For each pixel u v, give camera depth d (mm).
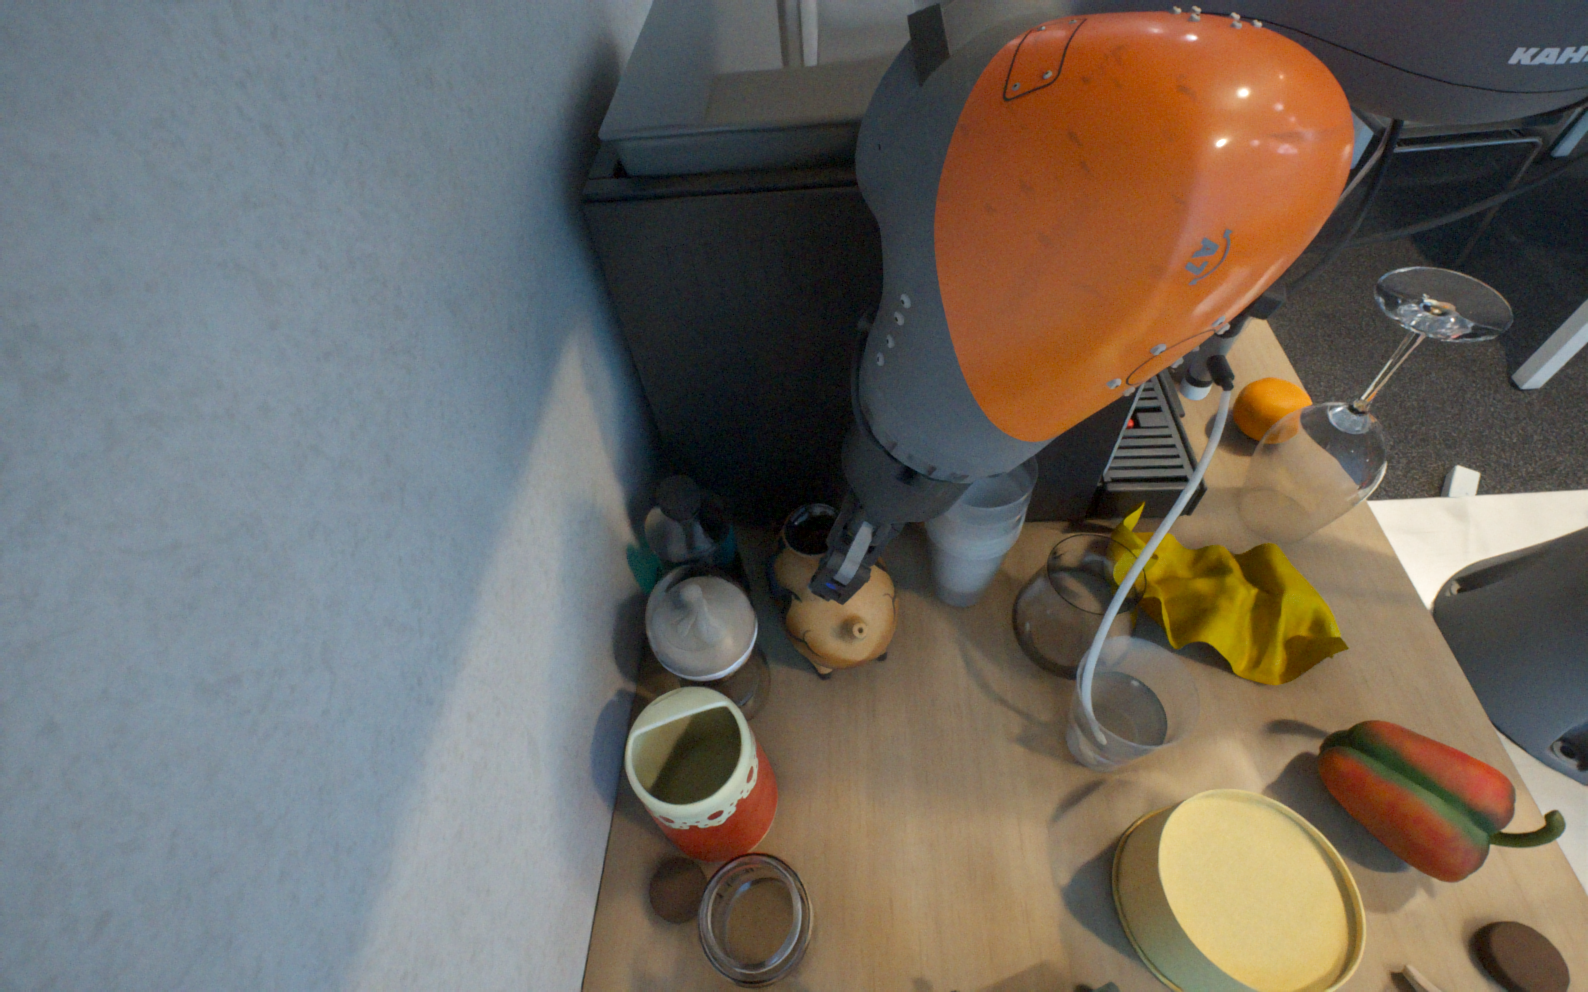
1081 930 445
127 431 178
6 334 153
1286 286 274
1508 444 1710
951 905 459
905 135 262
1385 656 530
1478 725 496
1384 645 535
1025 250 225
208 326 201
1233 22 204
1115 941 440
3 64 154
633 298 447
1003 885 463
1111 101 200
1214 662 539
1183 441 607
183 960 190
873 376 330
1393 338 1953
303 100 238
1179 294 215
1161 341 236
